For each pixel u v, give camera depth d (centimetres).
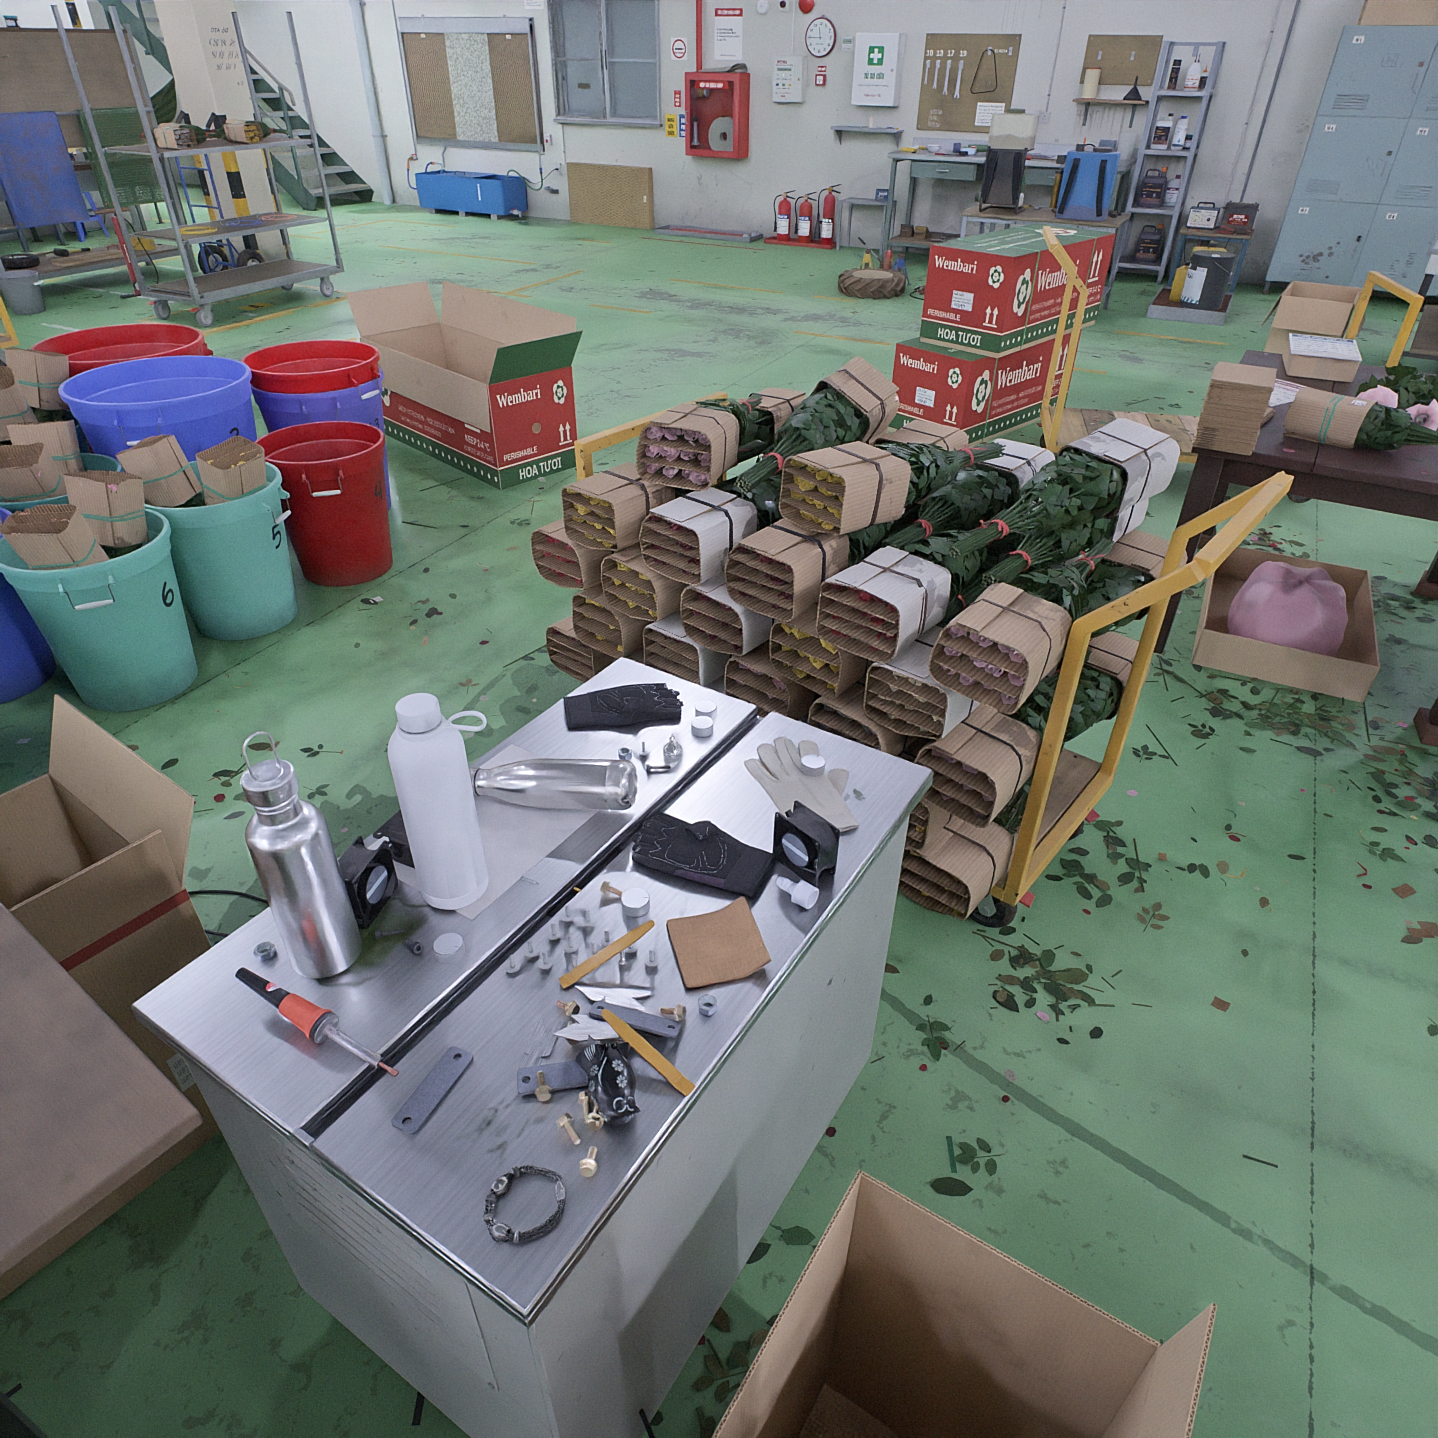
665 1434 138.8
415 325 483.4
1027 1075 187.9
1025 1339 108.6
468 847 114.9
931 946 214.5
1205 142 791.3
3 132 662.9
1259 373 261.5
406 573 361.8
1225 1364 146.9
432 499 420.3
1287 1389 144.3
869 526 188.2
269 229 682.6
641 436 202.0
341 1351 147.1
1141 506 216.1
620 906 120.1
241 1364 145.5
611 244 956.0
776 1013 122.0
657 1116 96.7
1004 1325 109.6
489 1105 97.5
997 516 208.0
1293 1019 199.4
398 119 1118.0
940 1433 131.4
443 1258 86.9
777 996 120.0
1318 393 271.3
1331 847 242.6
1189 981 207.3
